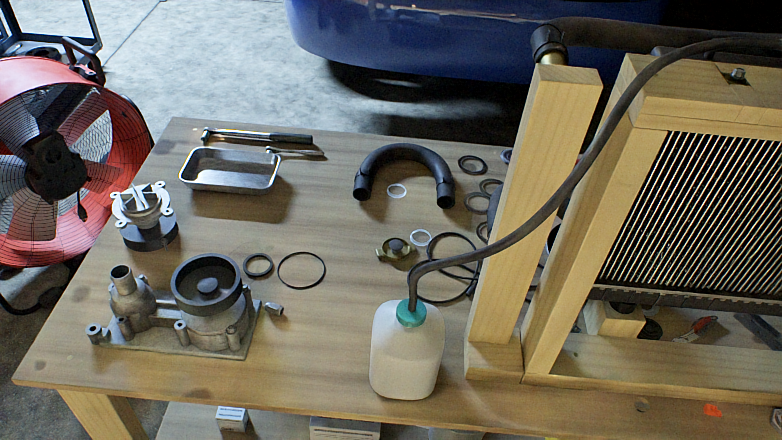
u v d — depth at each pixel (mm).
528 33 2138
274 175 1225
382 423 1502
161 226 1112
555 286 797
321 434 1347
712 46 612
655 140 586
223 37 3382
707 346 976
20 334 1845
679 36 799
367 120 2851
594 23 775
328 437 1356
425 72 2345
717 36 801
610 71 2319
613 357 948
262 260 1102
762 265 865
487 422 891
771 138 574
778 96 568
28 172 1689
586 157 533
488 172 1344
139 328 947
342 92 3024
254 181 1251
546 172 690
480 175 1333
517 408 911
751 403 938
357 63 2366
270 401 893
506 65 2256
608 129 530
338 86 3065
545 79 604
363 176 1239
